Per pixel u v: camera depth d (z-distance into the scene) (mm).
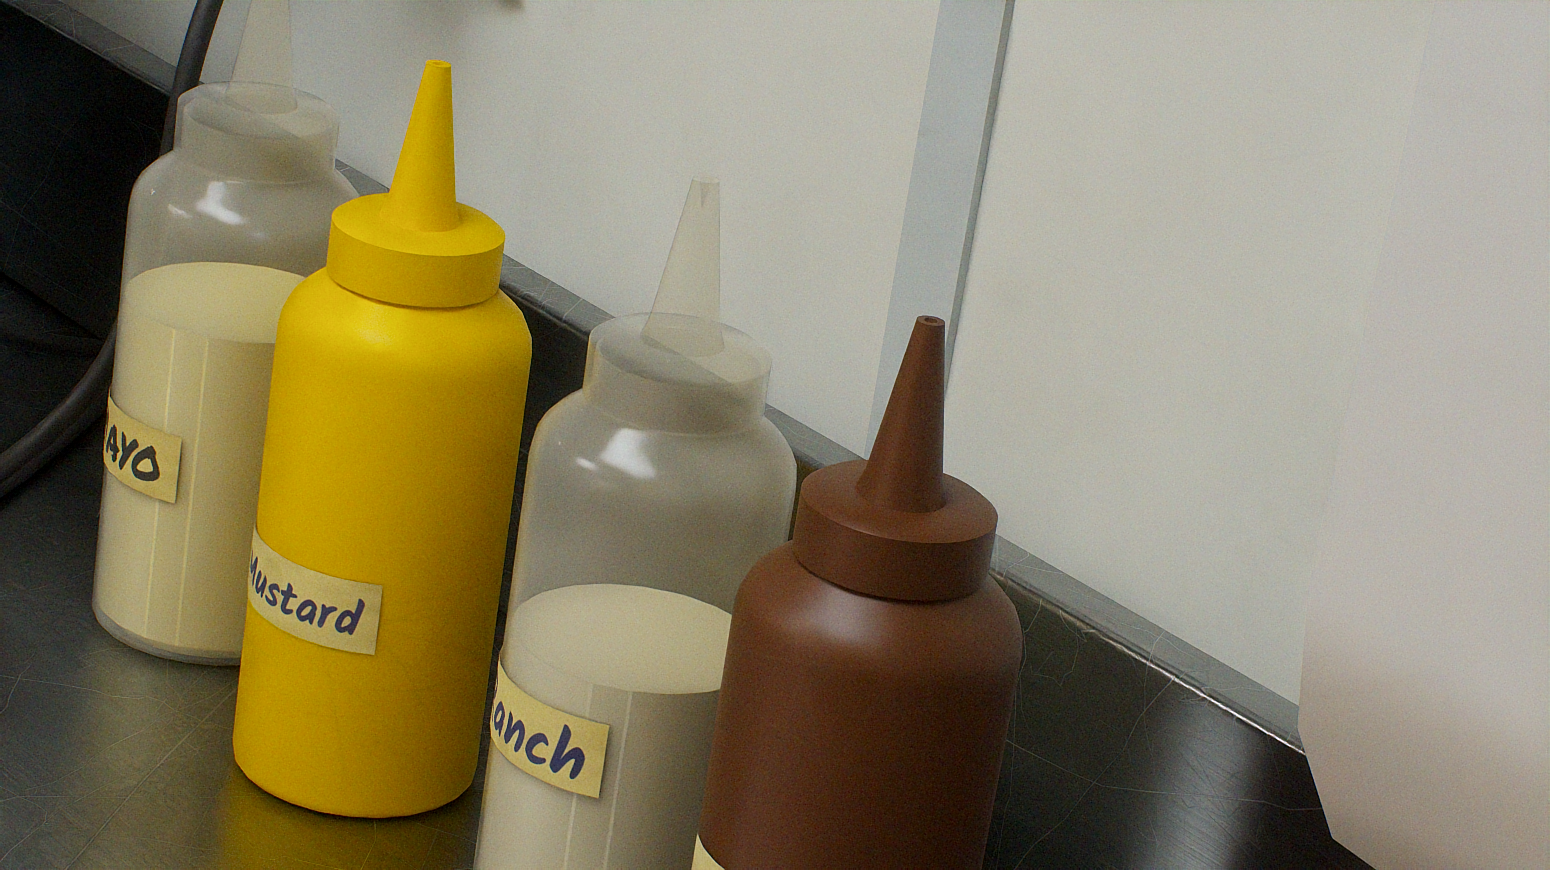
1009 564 1002
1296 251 946
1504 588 226
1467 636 229
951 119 1029
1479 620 228
